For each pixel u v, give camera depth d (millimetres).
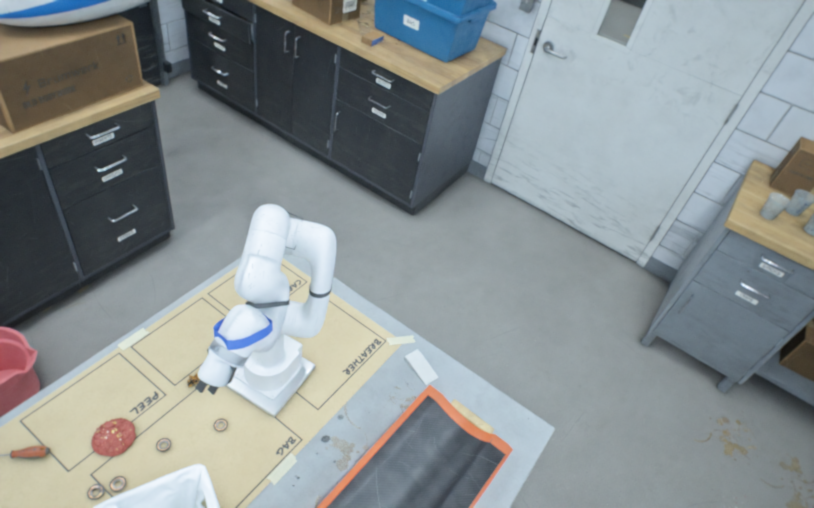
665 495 2420
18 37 2006
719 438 2670
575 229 3632
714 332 2707
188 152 3575
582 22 2954
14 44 1969
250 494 1283
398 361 1605
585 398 2713
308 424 1426
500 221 3569
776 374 2745
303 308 1298
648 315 3181
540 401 2661
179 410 1399
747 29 2546
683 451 2588
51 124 2120
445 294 3052
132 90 2364
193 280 2852
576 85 3145
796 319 2443
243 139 3762
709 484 2490
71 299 2658
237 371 1478
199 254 2982
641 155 3126
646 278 3403
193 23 3707
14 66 1934
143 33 3750
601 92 3081
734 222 2371
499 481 1398
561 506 2314
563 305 3132
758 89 2632
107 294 2710
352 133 3351
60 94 2119
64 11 1995
